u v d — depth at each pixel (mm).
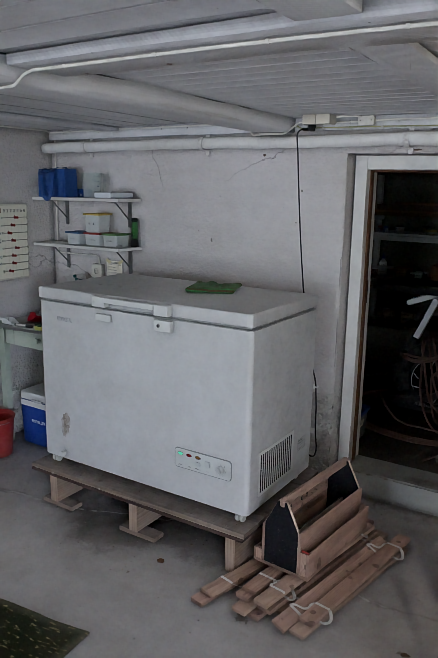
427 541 2917
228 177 3410
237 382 2532
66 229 4113
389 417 4141
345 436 3410
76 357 2996
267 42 1327
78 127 3536
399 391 4050
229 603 2455
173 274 3715
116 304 2749
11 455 3773
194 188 3536
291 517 2471
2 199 3802
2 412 3856
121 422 2911
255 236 3383
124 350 2826
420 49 1480
